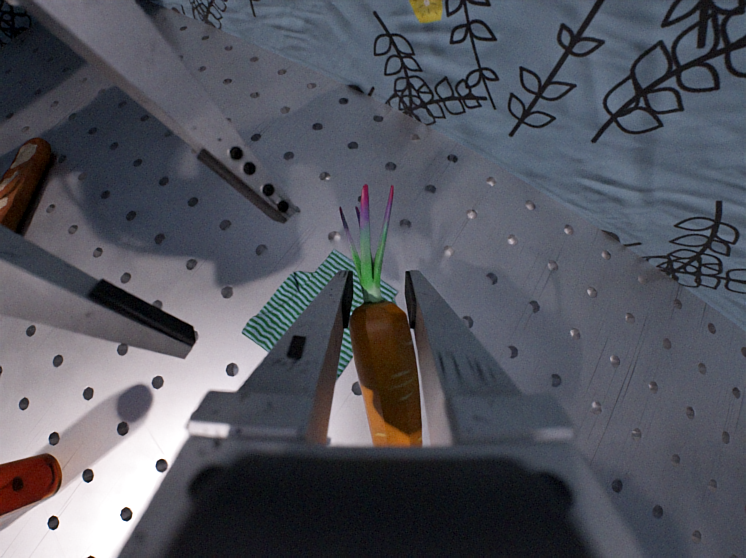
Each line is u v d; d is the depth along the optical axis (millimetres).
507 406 57
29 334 262
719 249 237
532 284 290
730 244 227
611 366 268
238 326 270
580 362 268
